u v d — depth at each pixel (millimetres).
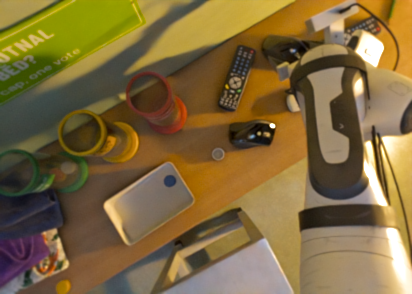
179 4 493
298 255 1482
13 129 565
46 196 689
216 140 729
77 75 519
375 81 457
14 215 631
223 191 718
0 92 434
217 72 745
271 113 736
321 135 338
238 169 723
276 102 739
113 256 702
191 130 731
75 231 707
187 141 728
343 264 269
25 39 366
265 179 721
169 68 714
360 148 311
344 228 290
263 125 696
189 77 743
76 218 710
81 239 705
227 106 714
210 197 716
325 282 269
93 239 706
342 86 369
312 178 319
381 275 256
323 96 370
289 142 730
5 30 342
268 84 743
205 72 745
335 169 307
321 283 271
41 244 663
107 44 474
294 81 422
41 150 724
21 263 627
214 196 716
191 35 621
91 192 716
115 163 722
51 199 694
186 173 721
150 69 661
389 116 427
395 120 424
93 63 512
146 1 439
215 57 748
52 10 348
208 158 725
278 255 1482
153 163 723
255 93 740
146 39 537
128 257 702
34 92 492
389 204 408
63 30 389
